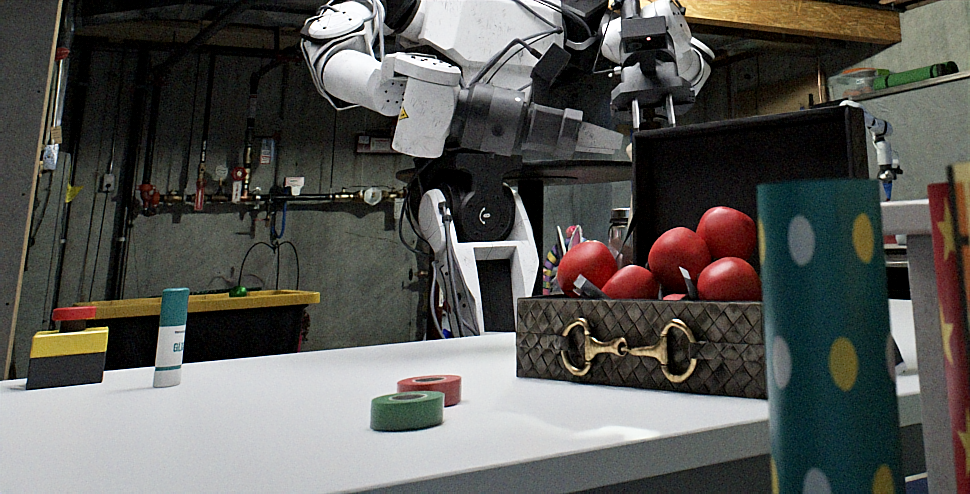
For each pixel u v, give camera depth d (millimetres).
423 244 7022
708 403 727
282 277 6647
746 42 6194
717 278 790
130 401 849
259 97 6840
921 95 5248
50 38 2728
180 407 805
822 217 329
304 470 558
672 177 1091
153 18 4937
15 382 1013
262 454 606
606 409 719
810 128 987
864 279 326
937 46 5939
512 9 1674
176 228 6354
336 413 747
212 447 634
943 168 5054
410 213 1792
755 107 7457
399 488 523
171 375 936
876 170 5507
